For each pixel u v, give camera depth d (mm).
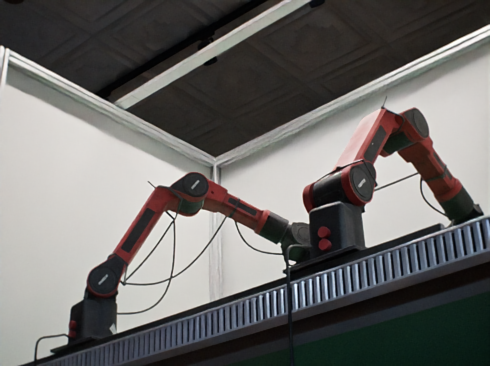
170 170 2534
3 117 2087
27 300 1952
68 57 4802
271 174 2517
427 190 2092
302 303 1060
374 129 1319
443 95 2163
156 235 2386
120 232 2276
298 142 2484
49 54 4770
